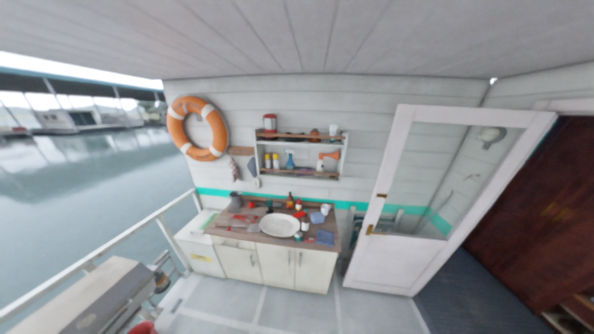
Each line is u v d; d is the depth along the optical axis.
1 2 0.276
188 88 1.087
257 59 0.695
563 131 1.064
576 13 0.279
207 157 1.221
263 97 1.048
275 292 1.365
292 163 1.152
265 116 0.980
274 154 1.133
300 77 0.960
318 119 1.066
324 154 1.097
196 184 1.522
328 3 0.320
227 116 1.147
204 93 1.090
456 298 1.286
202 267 1.426
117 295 0.576
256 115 1.114
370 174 1.199
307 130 1.113
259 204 1.385
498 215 1.468
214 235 1.055
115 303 0.561
